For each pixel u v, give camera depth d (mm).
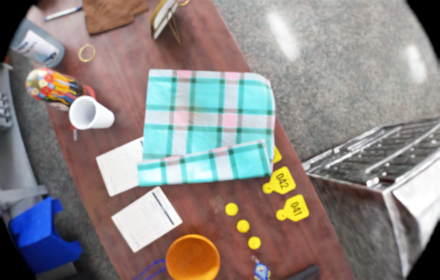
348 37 1461
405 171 575
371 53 1453
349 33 1464
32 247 1076
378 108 1422
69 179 1394
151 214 485
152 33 457
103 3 517
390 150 839
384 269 617
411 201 458
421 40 1465
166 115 502
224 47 515
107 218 486
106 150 498
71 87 412
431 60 1452
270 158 487
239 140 496
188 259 470
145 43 517
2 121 1214
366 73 1441
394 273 555
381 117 1417
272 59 1449
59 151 1409
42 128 1422
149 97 505
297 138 1409
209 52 514
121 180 491
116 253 480
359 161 892
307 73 1441
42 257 1120
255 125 499
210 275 437
